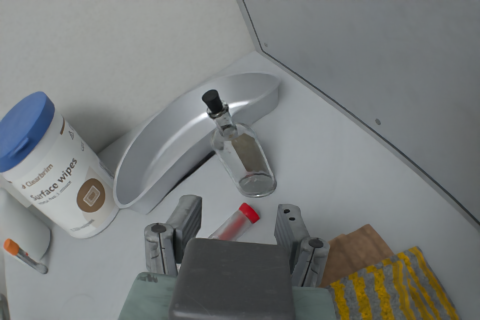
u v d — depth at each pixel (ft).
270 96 1.442
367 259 0.967
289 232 0.619
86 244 1.420
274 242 1.153
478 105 0.660
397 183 1.127
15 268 1.480
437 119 0.846
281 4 1.254
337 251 0.981
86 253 1.389
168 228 0.589
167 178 1.373
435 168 0.984
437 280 0.855
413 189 1.091
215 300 0.279
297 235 0.605
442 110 0.804
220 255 0.339
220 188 1.369
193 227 0.666
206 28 1.694
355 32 0.958
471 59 0.601
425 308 0.781
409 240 0.994
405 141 1.069
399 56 0.843
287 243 0.625
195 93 1.595
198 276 0.306
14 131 1.093
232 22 1.740
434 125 0.874
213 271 0.315
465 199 0.903
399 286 0.816
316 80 1.419
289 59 1.532
